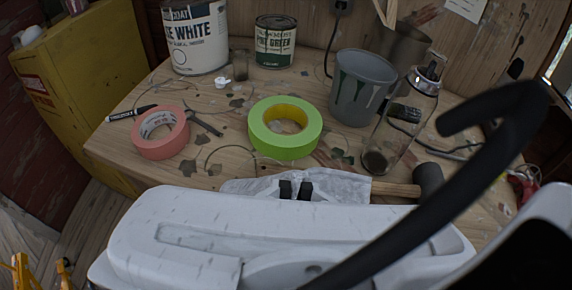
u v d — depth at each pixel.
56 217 0.899
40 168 0.762
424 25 0.478
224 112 0.434
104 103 0.675
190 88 0.480
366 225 0.110
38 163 0.743
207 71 0.513
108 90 0.678
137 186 0.514
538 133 0.595
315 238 0.098
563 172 0.625
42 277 0.688
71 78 0.482
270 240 0.098
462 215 0.318
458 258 0.069
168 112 0.381
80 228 0.992
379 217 0.118
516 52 0.378
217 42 0.474
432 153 0.404
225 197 0.125
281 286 0.073
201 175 0.340
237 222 0.105
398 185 0.314
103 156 0.342
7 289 0.453
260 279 0.072
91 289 0.058
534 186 0.303
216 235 0.096
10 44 0.370
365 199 0.298
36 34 0.384
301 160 0.374
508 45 0.381
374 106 0.385
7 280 0.499
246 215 0.111
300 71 0.552
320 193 0.160
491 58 0.446
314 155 0.383
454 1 0.382
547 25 0.237
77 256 0.875
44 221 0.789
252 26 0.639
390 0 0.445
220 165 0.355
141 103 0.441
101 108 0.666
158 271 0.067
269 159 0.370
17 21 0.355
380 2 0.476
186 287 0.065
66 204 0.995
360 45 0.600
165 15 0.384
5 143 0.485
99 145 0.357
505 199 0.342
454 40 0.470
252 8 0.588
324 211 0.121
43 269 0.724
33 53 0.325
